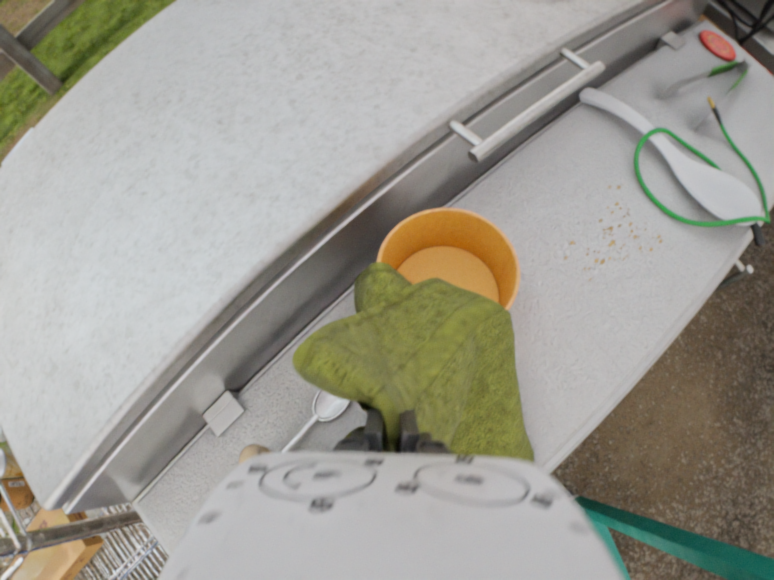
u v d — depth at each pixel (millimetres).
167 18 337
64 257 326
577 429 368
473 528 81
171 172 314
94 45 1657
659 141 347
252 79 310
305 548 74
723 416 1129
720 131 352
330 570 67
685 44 360
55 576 732
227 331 330
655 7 287
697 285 354
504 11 281
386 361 257
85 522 490
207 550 76
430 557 71
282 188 297
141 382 305
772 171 338
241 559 72
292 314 388
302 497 95
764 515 1080
